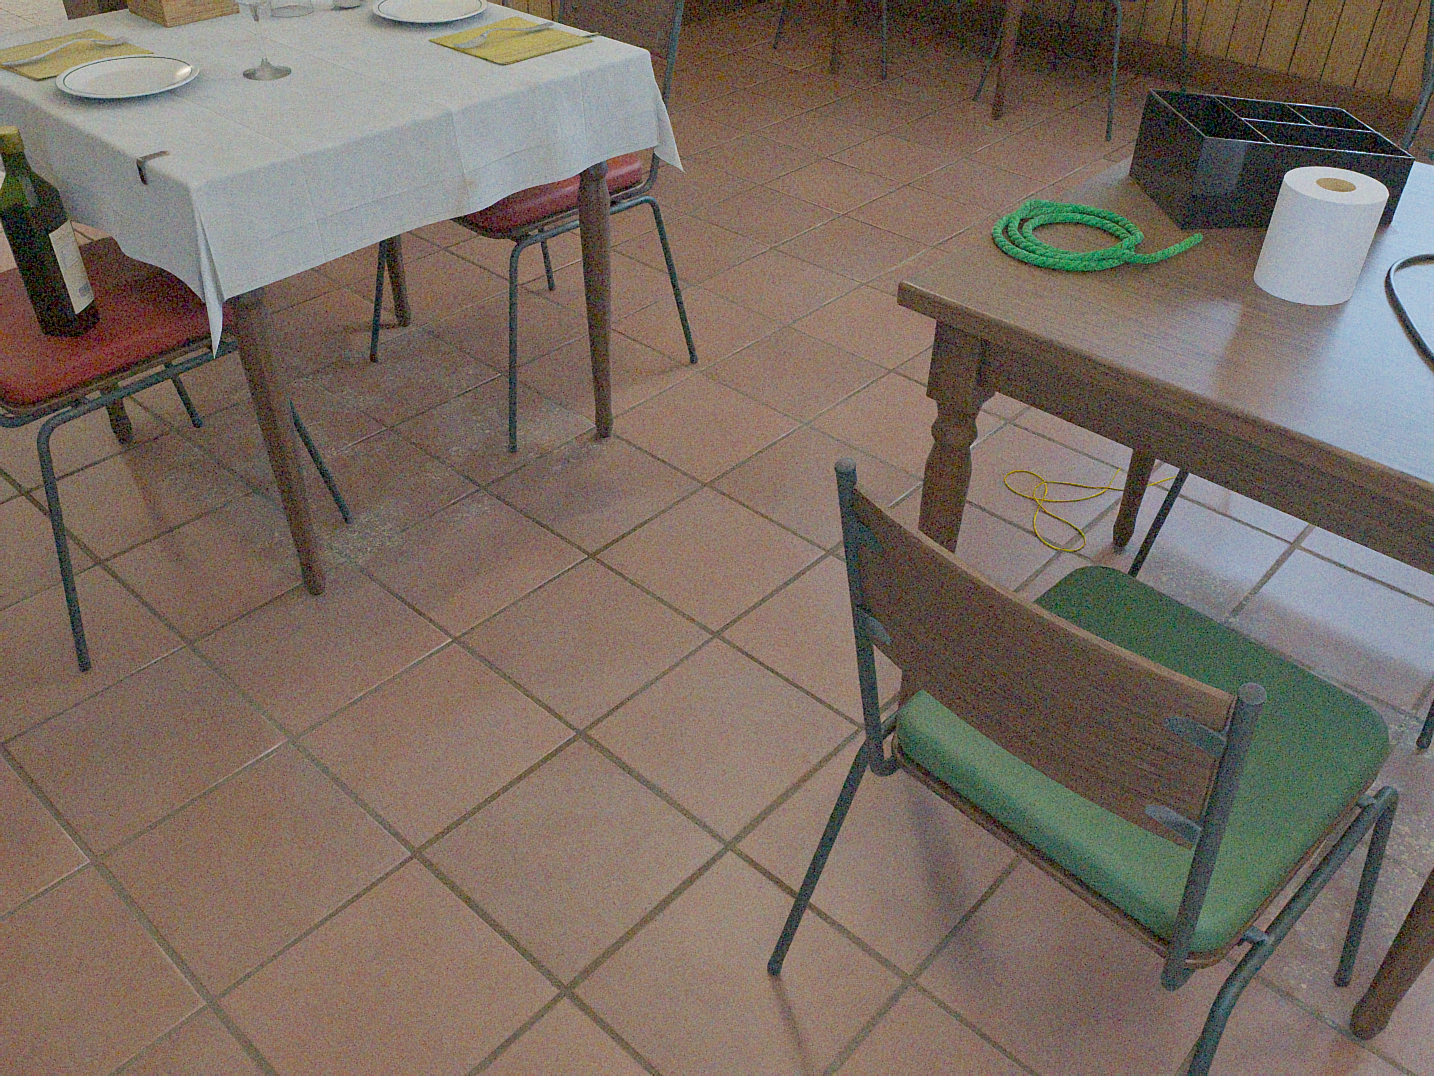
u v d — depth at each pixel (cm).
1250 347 124.0
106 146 164.2
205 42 199.4
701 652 196.2
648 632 199.8
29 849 163.8
